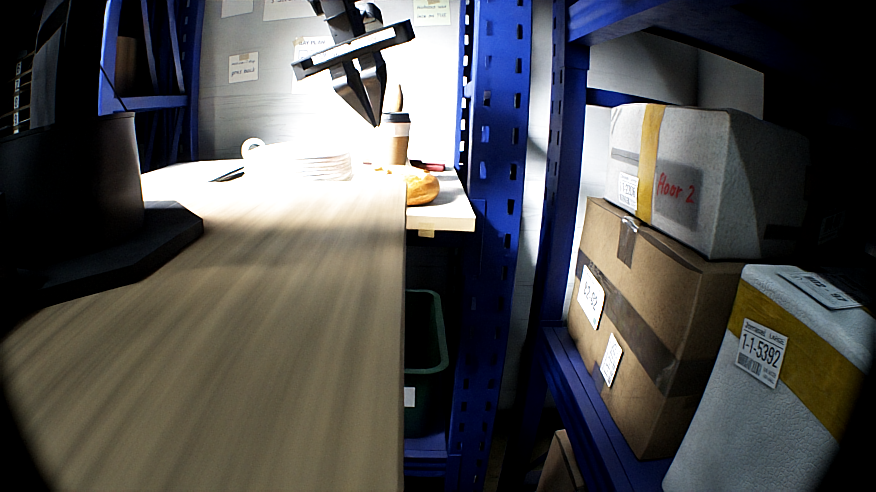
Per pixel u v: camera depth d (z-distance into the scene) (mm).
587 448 458
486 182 595
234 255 209
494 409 710
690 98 995
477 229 612
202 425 88
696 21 463
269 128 1018
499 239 619
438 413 881
